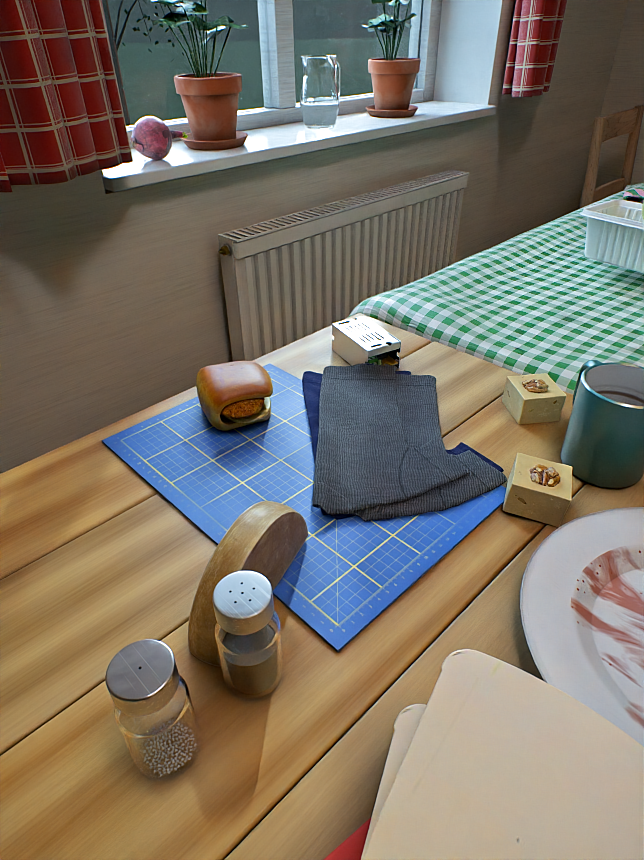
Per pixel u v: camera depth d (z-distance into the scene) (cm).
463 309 85.7
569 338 79.8
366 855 23.0
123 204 101.4
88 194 96.4
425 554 48.2
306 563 47.6
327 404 64.8
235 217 119.0
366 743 36.0
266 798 33.6
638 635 41.1
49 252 95.9
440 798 24.7
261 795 33.7
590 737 26.8
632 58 199.6
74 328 104.5
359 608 43.9
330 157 130.3
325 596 44.9
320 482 52.9
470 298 91.3
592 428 52.3
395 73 139.1
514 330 82.0
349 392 67.3
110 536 50.9
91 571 47.7
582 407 52.8
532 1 139.0
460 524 50.9
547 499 49.6
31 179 79.2
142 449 60.6
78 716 37.7
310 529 50.7
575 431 54.5
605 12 186.6
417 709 32.7
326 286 133.9
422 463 56.2
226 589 34.9
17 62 71.2
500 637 42.0
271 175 121.0
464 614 43.6
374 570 46.9
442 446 59.1
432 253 159.1
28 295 96.4
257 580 35.4
